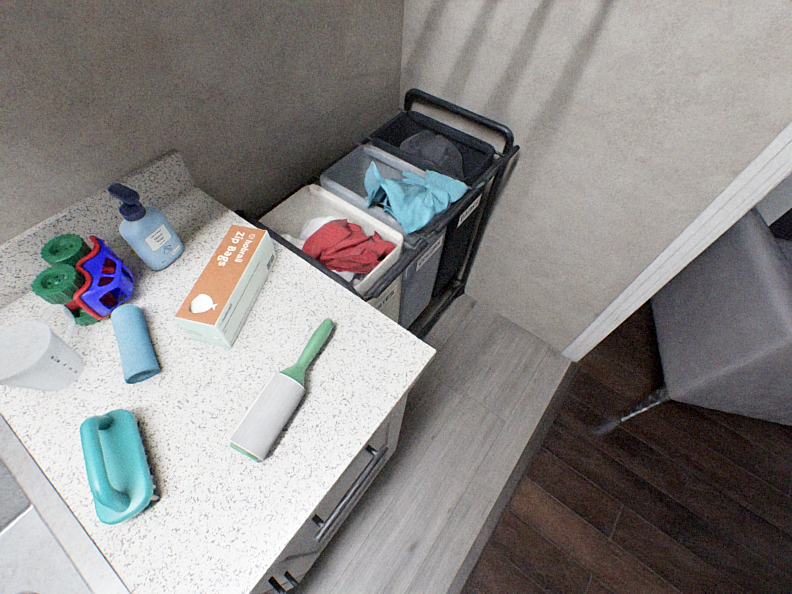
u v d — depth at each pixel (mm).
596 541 1224
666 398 1220
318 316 630
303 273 679
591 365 1565
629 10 754
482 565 1183
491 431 1410
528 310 1554
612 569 1183
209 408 543
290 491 486
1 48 482
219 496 481
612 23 783
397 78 1185
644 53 783
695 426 1434
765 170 778
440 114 1191
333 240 872
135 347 553
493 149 1080
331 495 697
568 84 910
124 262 686
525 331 1648
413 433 1401
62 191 620
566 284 1333
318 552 1060
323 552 1194
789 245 1314
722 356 1005
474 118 1078
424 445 1378
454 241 1241
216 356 587
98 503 442
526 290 1482
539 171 1109
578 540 1224
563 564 1188
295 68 858
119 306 634
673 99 804
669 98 807
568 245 1218
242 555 447
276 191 1021
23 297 641
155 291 652
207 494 482
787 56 665
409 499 1281
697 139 824
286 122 921
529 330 1638
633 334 1649
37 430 522
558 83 922
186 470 497
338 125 1080
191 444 515
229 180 877
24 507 693
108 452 473
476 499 1284
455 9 957
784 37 653
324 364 583
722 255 1081
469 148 1145
